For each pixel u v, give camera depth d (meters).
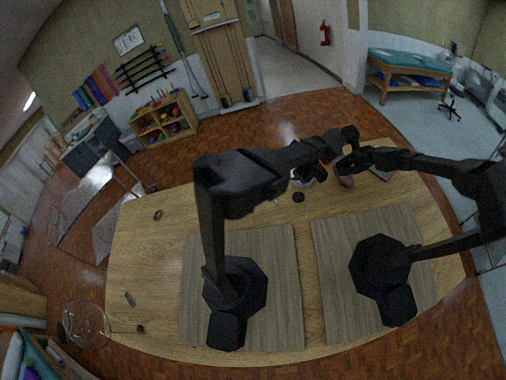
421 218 0.472
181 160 2.155
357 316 0.357
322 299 0.413
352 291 0.404
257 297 0.445
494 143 1.132
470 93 1.840
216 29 1.629
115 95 1.915
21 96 1.225
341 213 0.568
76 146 1.889
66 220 0.916
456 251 0.138
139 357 0.807
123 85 1.912
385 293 0.350
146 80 1.971
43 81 1.080
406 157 0.245
